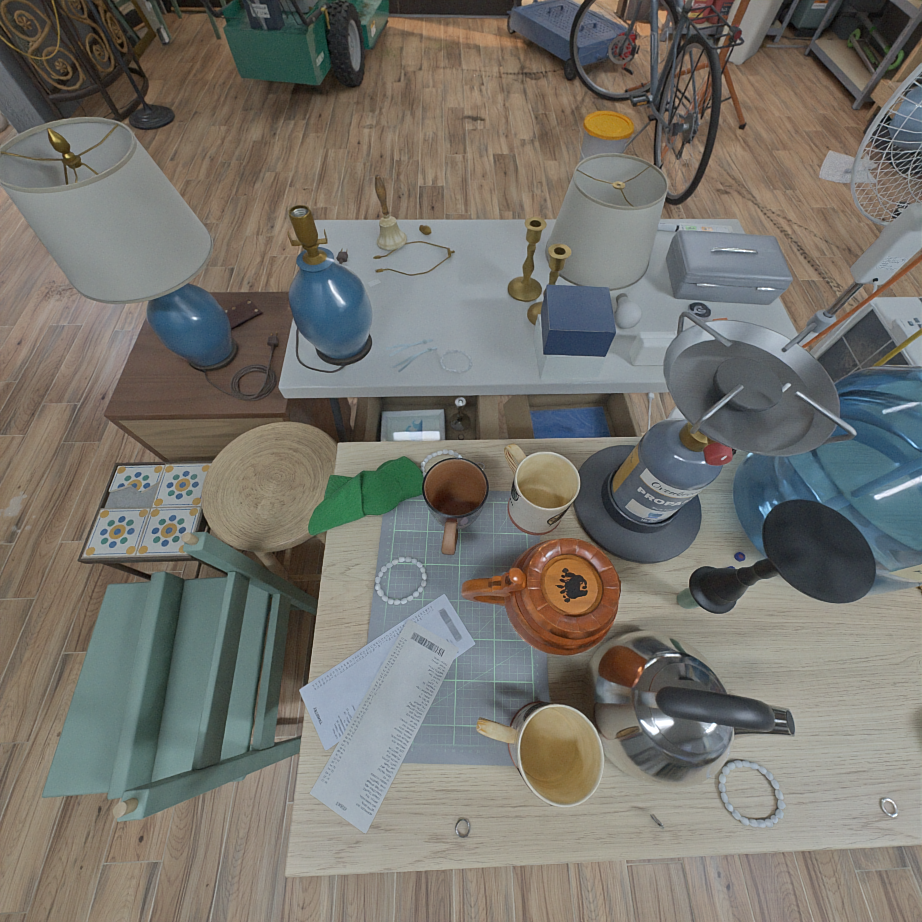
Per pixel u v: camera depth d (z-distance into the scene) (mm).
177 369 1074
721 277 983
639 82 3168
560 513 564
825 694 550
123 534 937
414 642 566
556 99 3025
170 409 1019
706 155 2015
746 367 412
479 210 2415
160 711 874
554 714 526
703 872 1121
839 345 1510
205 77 3078
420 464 693
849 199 2531
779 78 3241
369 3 3154
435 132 2791
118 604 979
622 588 607
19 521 1526
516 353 962
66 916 1061
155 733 853
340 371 929
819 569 367
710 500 673
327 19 2571
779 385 404
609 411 1779
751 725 374
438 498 638
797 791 502
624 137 2259
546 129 2834
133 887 1087
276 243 2251
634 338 990
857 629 587
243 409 1023
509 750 510
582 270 1035
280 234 2285
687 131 2212
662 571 619
